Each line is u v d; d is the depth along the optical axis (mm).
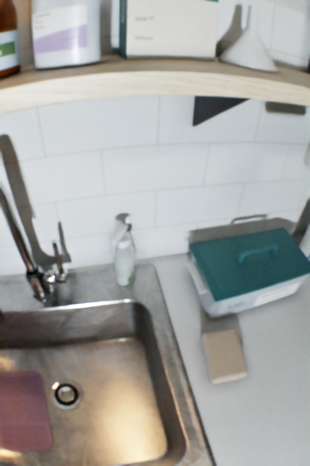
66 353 630
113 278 618
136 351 650
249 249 532
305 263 544
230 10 323
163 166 509
